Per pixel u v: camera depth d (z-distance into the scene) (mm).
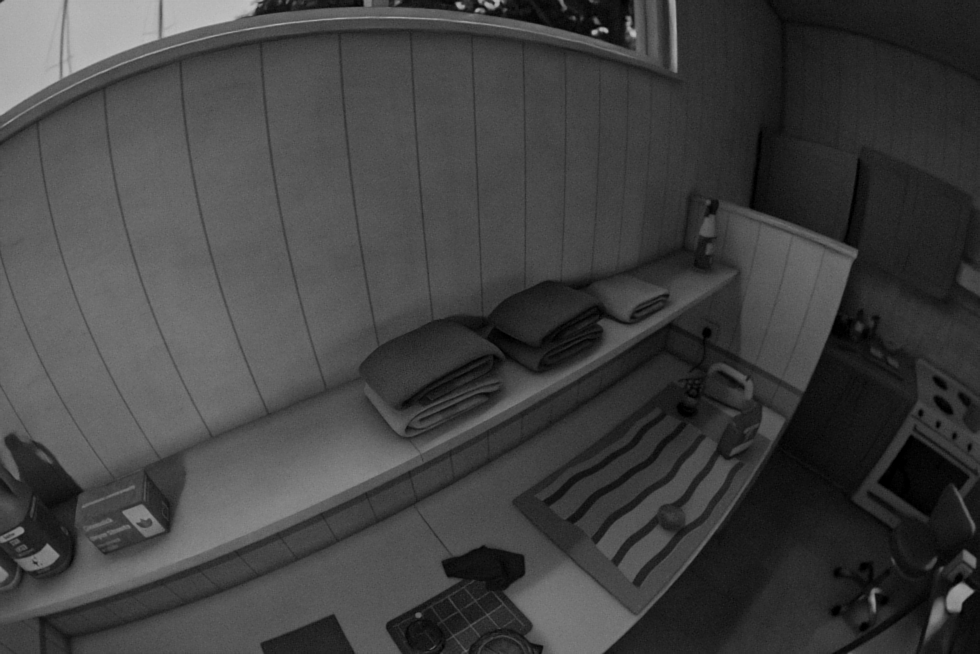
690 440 1237
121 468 519
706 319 1500
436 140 690
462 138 720
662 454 1198
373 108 590
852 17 884
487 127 740
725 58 1170
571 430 1347
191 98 396
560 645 717
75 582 294
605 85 871
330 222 641
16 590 198
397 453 628
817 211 1527
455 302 890
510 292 982
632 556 897
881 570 1166
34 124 218
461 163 745
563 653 698
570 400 1388
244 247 562
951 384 1192
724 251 1326
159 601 645
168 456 585
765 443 1172
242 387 653
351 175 625
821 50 1324
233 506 511
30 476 357
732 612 1337
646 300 976
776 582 1400
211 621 685
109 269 414
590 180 987
